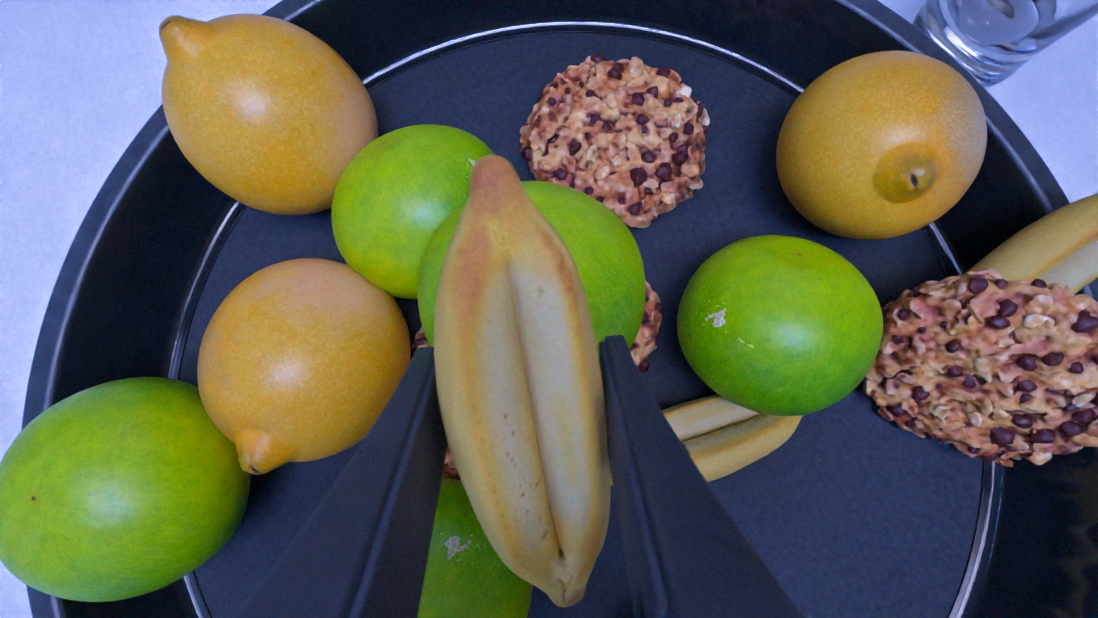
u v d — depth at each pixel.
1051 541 0.190
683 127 0.219
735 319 0.167
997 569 0.200
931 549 0.206
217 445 0.167
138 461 0.150
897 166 0.166
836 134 0.176
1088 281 0.180
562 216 0.138
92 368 0.196
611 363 0.098
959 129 0.166
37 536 0.144
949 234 0.223
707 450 0.187
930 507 0.208
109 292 0.199
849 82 0.178
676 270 0.225
